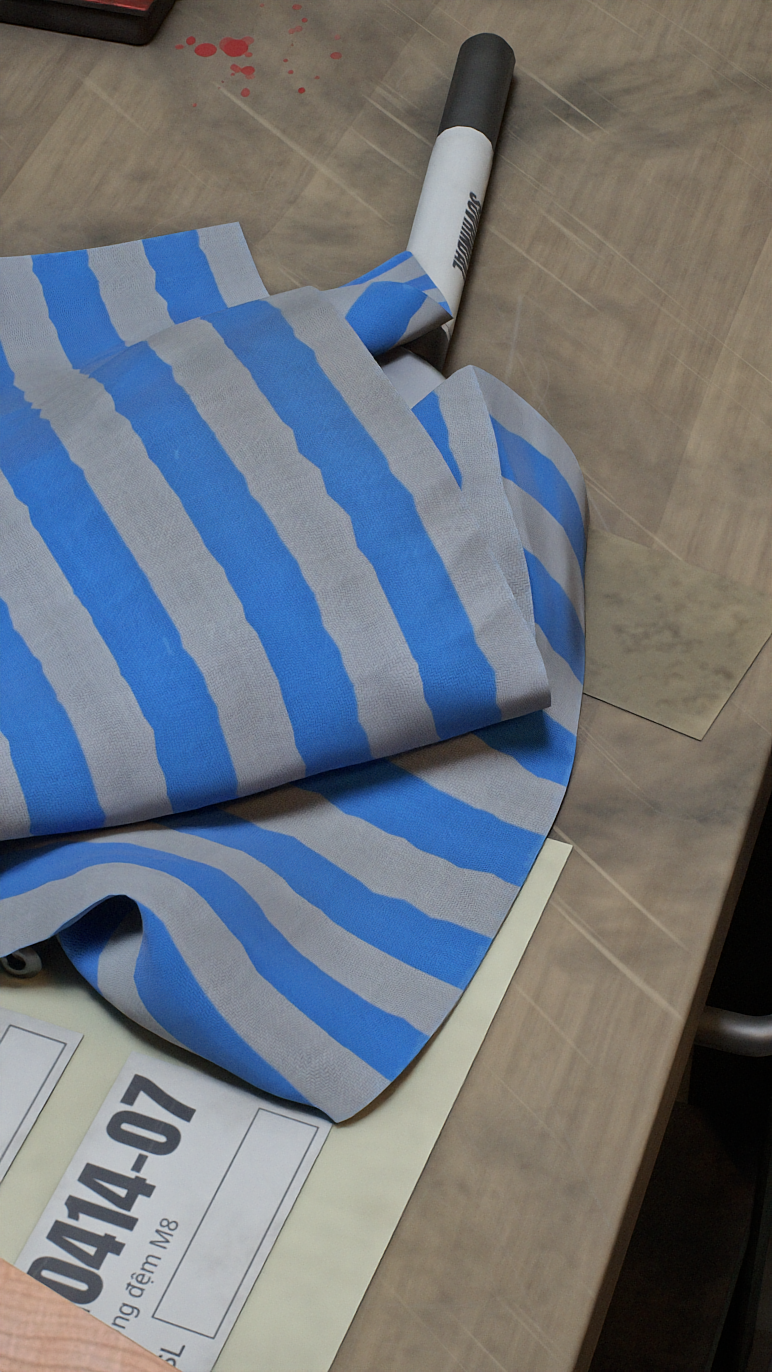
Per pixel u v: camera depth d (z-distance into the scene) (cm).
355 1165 61.7
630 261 80.5
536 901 66.2
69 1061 63.5
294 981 63.1
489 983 64.8
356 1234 60.6
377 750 66.3
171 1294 59.6
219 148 83.9
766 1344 151.2
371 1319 59.4
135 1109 62.6
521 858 66.8
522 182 82.7
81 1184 61.4
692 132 84.2
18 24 87.9
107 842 64.6
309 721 65.4
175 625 65.4
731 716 69.8
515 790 67.9
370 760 66.7
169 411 69.0
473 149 81.3
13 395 74.6
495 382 70.9
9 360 76.4
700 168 83.1
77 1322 51.7
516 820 67.5
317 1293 59.7
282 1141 62.0
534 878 66.6
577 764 68.9
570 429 76.2
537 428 71.5
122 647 65.3
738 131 84.2
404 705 65.8
